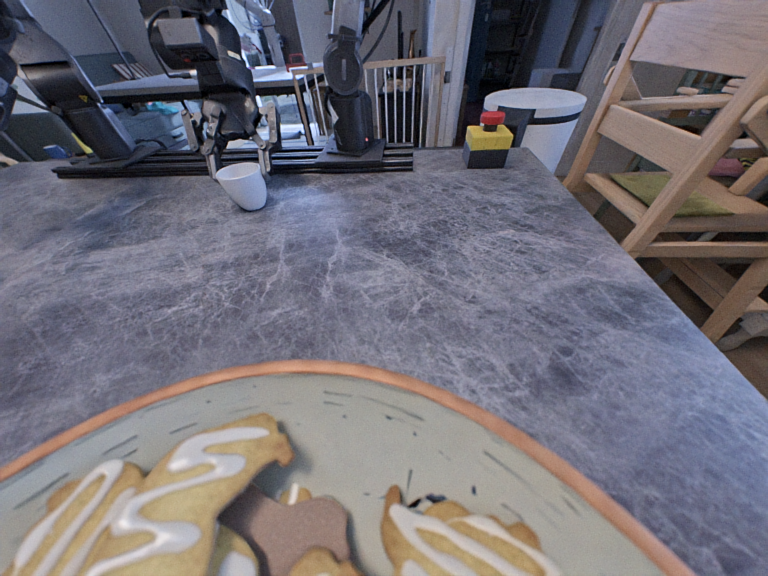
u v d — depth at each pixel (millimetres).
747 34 369
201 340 230
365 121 461
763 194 820
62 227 395
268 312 250
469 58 3617
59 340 239
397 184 437
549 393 182
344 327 232
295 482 133
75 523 96
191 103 2840
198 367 211
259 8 1986
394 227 343
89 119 482
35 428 184
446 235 324
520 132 839
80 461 115
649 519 134
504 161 450
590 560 91
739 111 375
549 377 190
